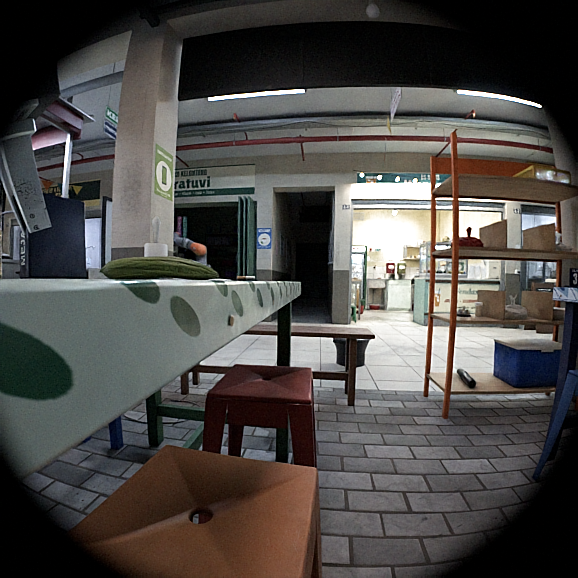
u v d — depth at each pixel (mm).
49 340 74
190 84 1937
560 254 1357
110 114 2784
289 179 4899
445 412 1467
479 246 1511
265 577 240
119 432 1153
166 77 1813
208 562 254
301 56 1804
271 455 1170
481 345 3265
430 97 3066
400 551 680
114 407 101
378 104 3313
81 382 86
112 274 442
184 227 5461
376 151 4647
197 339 177
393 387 1965
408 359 2697
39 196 194
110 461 1055
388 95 3114
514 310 1480
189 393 1820
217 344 211
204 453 457
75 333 84
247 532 299
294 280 9568
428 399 1746
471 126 3393
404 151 4577
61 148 4105
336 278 4871
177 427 1378
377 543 717
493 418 1436
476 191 1609
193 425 1404
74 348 84
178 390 1861
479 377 1662
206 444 711
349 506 875
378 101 3251
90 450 1111
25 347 67
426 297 4803
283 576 242
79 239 234
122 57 2036
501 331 4229
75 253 231
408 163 4615
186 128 3801
